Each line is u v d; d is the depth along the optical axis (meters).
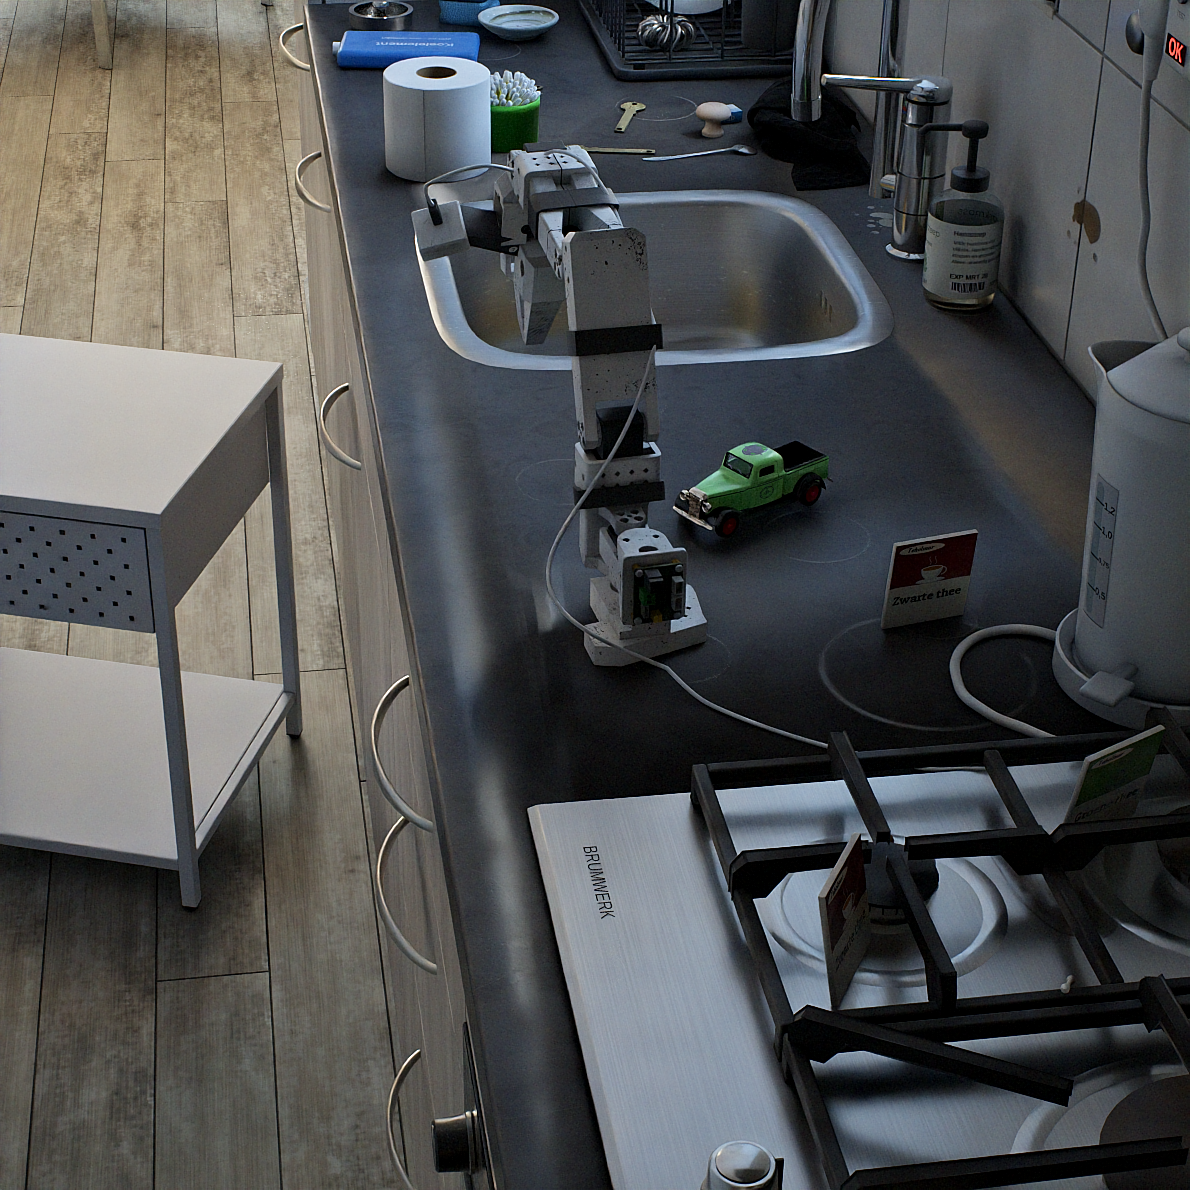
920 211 2.110
